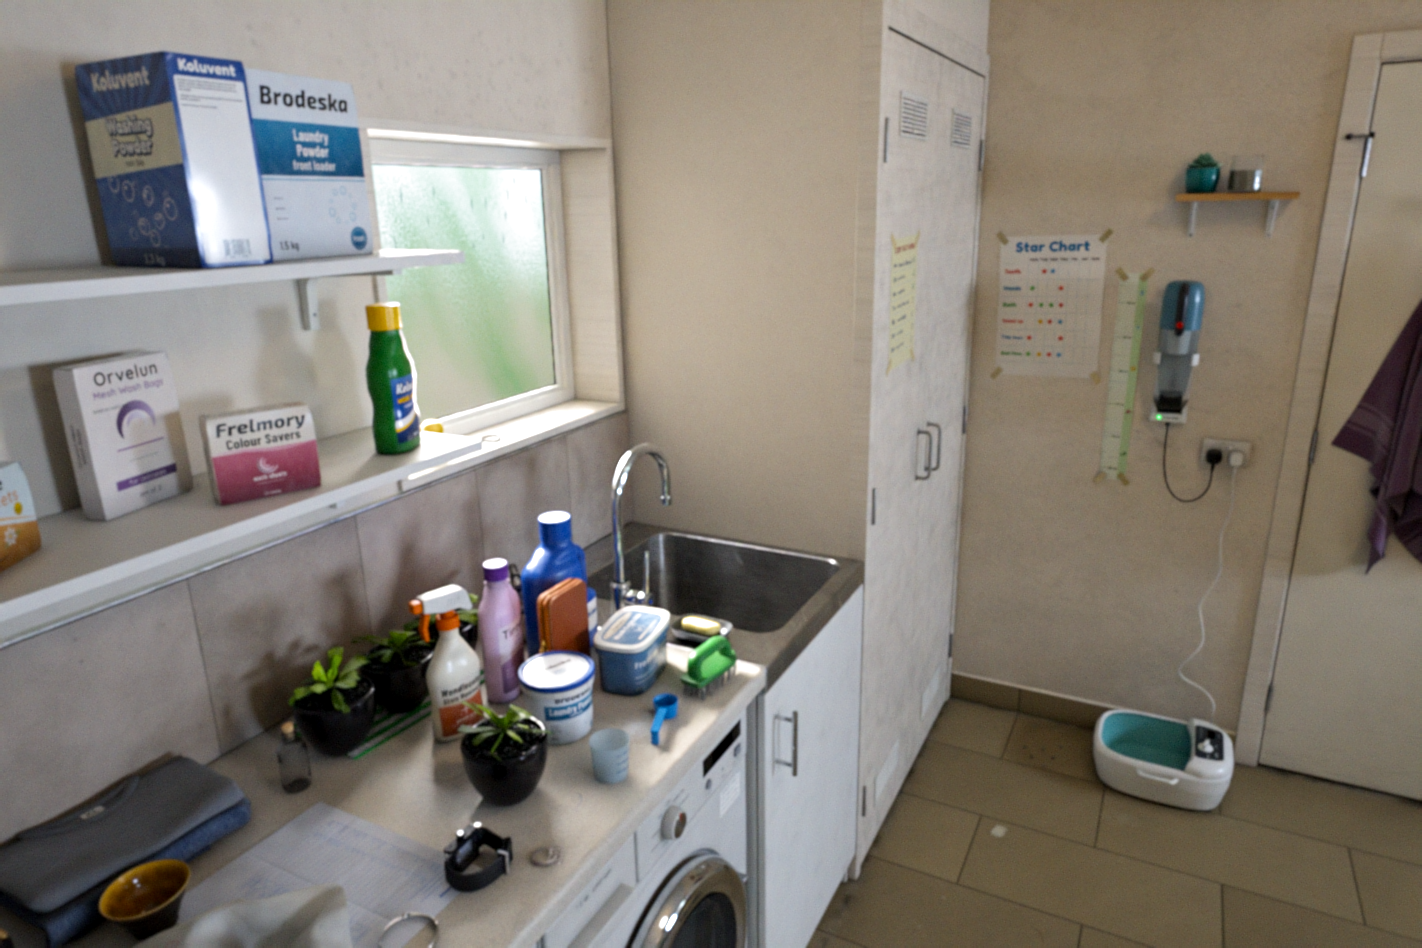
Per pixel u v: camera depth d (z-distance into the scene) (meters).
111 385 1.105
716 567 2.247
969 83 2.445
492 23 1.725
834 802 2.092
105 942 1.036
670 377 2.207
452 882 1.094
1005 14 2.566
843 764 2.122
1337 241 2.335
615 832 1.205
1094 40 2.481
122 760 1.248
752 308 2.056
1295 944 2.120
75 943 1.036
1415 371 2.287
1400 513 2.377
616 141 2.109
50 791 1.170
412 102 1.576
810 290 1.980
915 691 2.721
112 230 1.120
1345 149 2.279
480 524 1.846
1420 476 2.279
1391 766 2.608
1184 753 2.793
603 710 1.487
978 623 3.082
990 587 3.028
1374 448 2.412
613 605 1.795
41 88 1.079
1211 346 2.540
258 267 1.080
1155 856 2.408
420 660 1.465
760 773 1.681
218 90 1.041
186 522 1.101
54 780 1.172
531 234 2.128
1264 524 2.594
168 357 1.249
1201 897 2.266
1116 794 2.659
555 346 2.242
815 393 2.038
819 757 1.953
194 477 1.287
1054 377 2.758
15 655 1.115
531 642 1.620
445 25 1.622
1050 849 2.440
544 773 1.325
